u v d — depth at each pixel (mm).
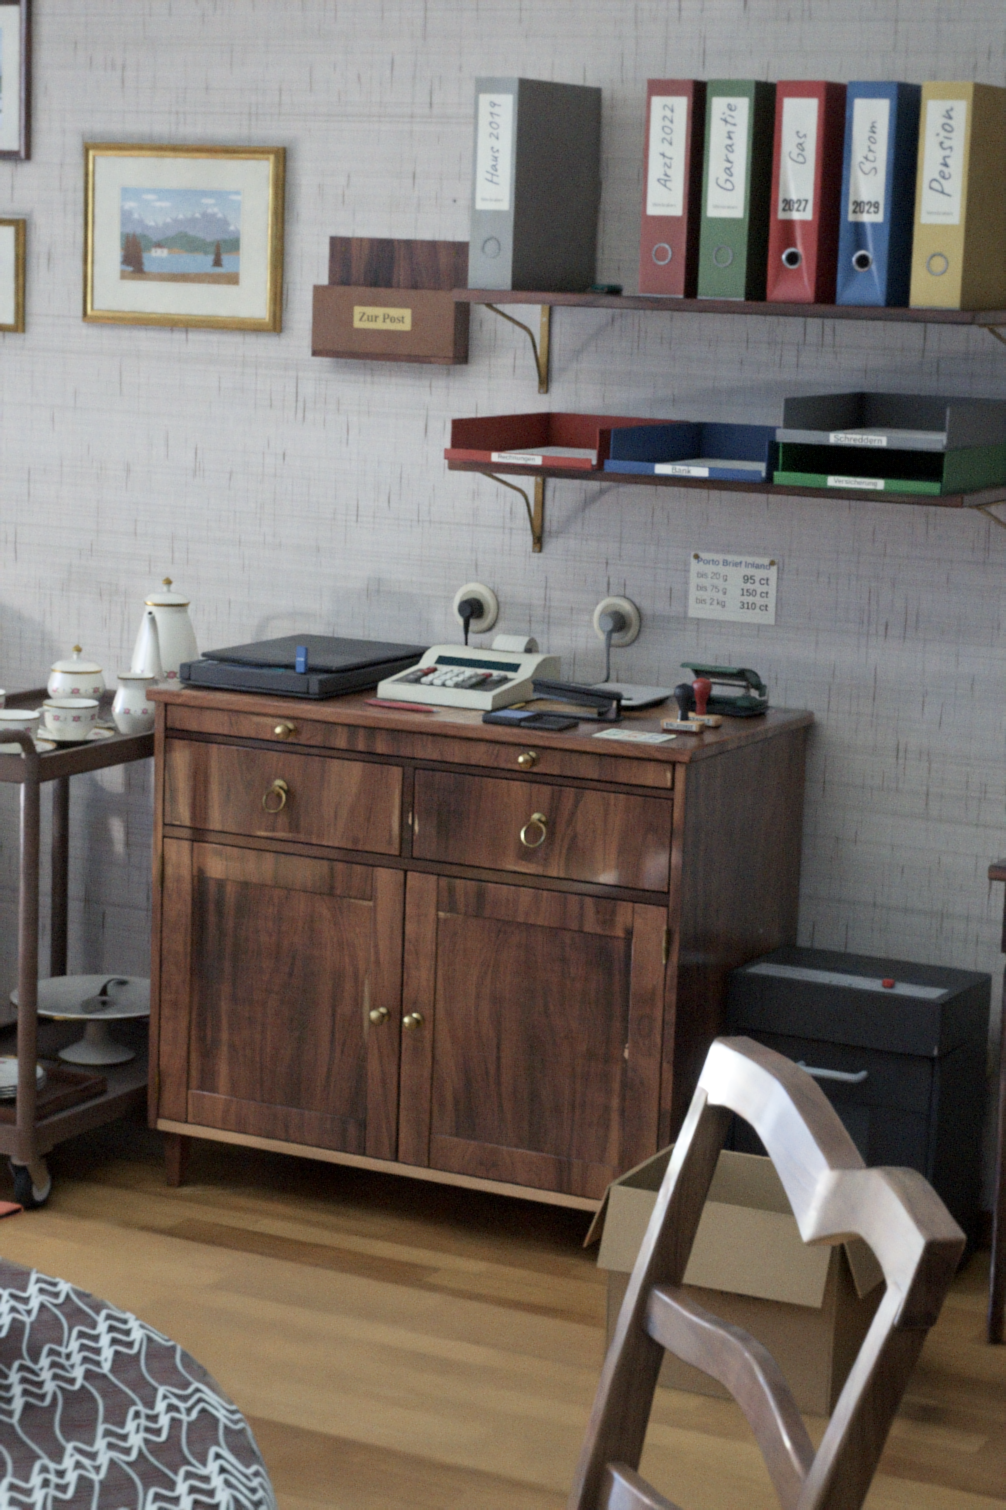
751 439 4981
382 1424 4146
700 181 4702
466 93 5142
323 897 4900
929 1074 4674
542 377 5140
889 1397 1722
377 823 4834
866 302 4564
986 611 4851
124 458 5538
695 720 4727
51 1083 5219
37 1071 5173
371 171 5241
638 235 5036
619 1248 4280
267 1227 4939
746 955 4867
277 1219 4980
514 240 4814
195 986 5032
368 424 5305
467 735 4726
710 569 5051
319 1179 5196
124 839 5643
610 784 4645
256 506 5427
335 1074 4932
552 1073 4754
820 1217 1907
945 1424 4219
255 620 5458
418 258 5216
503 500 5207
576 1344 4469
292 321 5347
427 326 5168
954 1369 4426
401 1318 4549
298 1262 4778
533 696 4983
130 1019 5280
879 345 4875
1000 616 4842
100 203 5476
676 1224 2100
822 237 4603
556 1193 4775
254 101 5326
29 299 5586
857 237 4558
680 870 4608
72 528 5608
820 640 4982
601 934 4683
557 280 4954
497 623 5242
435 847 4792
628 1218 4286
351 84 5237
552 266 4934
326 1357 4383
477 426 4926
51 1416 2007
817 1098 1990
